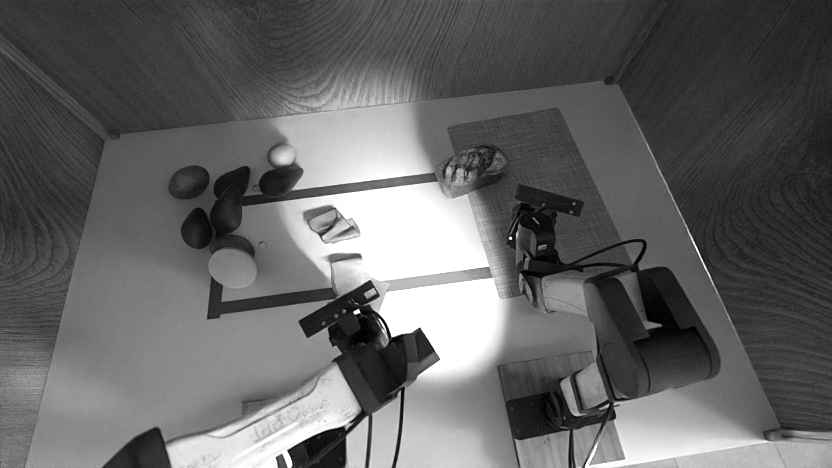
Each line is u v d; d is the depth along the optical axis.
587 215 0.921
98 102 0.930
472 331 0.811
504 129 1.029
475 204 0.935
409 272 0.866
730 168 0.771
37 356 0.763
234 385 0.769
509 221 0.916
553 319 0.821
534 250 0.645
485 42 0.928
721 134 0.782
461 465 0.711
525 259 0.665
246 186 0.936
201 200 0.945
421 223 0.917
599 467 0.708
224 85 0.936
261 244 0.896
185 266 0.874
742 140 0.738
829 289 0.620
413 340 0.522
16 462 0.699
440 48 0.926
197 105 0.980
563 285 0.548
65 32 0.768
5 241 0.730
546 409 0.713
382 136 1.024
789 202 0.665
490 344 0.800
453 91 1.059
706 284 0.852
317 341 0.804
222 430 0.359
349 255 0.884
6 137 0.758
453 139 1.016
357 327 0.592
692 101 0.844
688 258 0.877
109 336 0.810
